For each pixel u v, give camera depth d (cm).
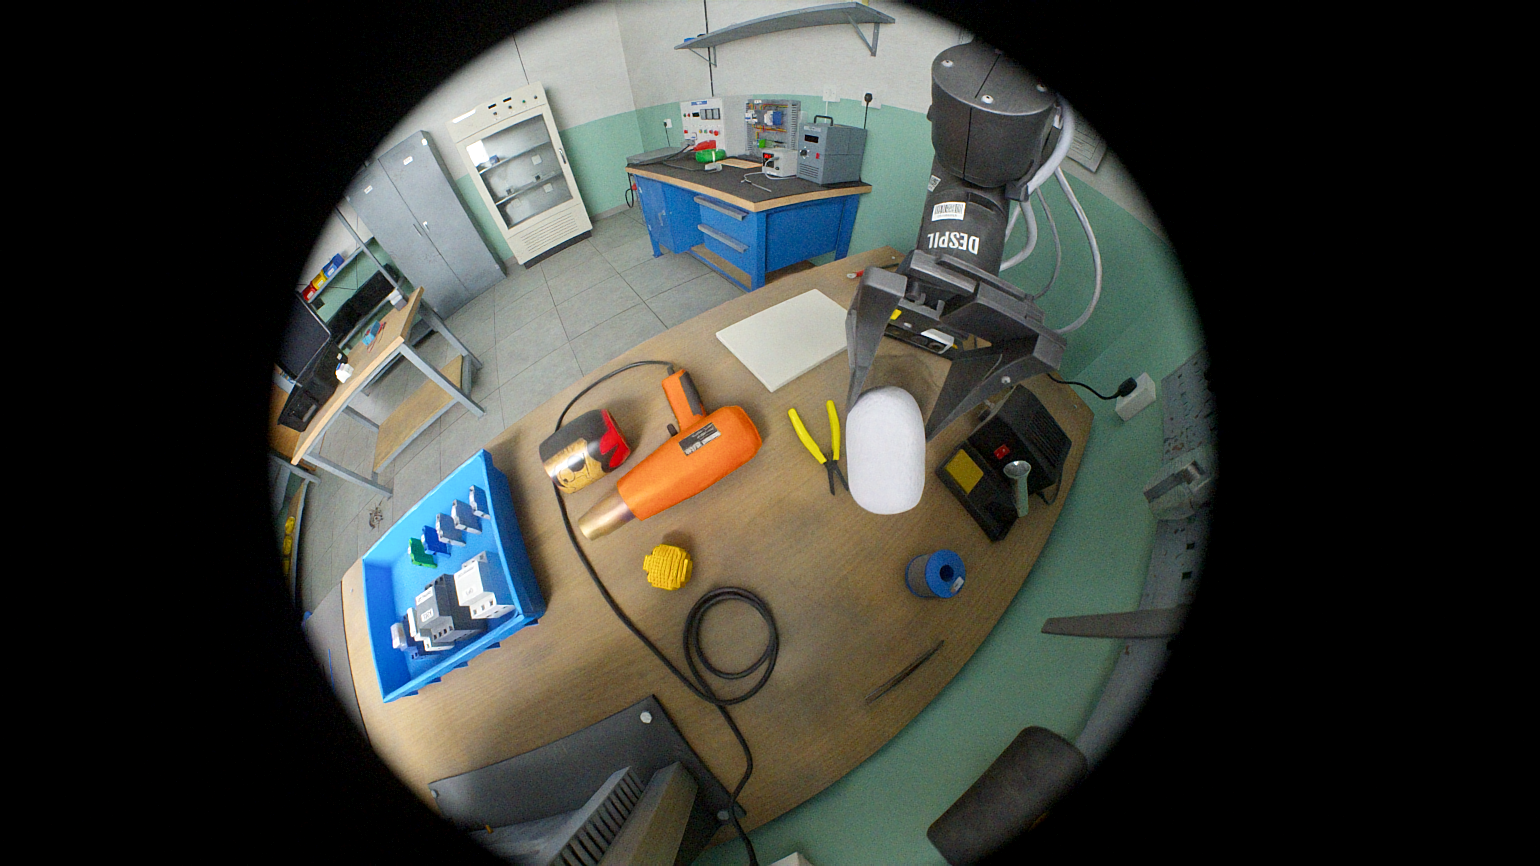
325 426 69.3
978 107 5.1
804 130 82.8
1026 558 31.9
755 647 30.4
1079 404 44.1
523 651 29.4
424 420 128.9
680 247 181.5
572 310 189.9
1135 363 36.7
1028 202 9.5
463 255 187.0
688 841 14.0
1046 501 33.1
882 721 25.0
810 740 24.7
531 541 36.6
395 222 115.8
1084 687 11.7
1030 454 30.6
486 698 25.4
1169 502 10.7
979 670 25.7
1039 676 17.2
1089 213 41.8
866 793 19.0
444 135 105.1
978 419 39.1
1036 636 22.2
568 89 140.8
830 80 75.6
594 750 23.2
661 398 46.8
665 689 28.2
